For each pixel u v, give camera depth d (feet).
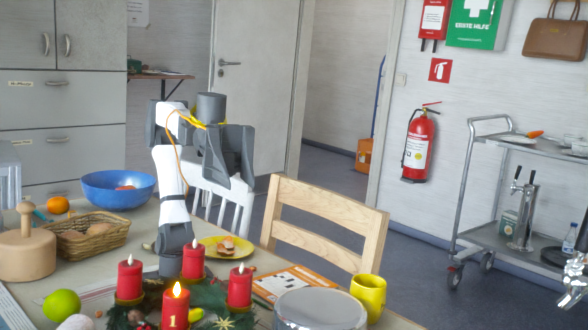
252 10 13.614
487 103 11.864
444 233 12.864
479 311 10.211
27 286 4.561
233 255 5.371
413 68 12.921
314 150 21.224
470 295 10.776
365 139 18.789
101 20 10.641
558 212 11.194
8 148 8.207
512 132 11.306
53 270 4.787
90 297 4.448
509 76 11.513
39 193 10.609
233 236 5.705
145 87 13.302
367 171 18.456
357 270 5.005
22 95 10.005
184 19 13.607
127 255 5.222
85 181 6.312
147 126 4.771
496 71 11.673
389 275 11.238
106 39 10.785
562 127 10.970
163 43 13.363
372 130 19.086
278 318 3.989
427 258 12.255
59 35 10.193
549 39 10.571
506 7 11.146
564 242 10.288
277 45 14.526
